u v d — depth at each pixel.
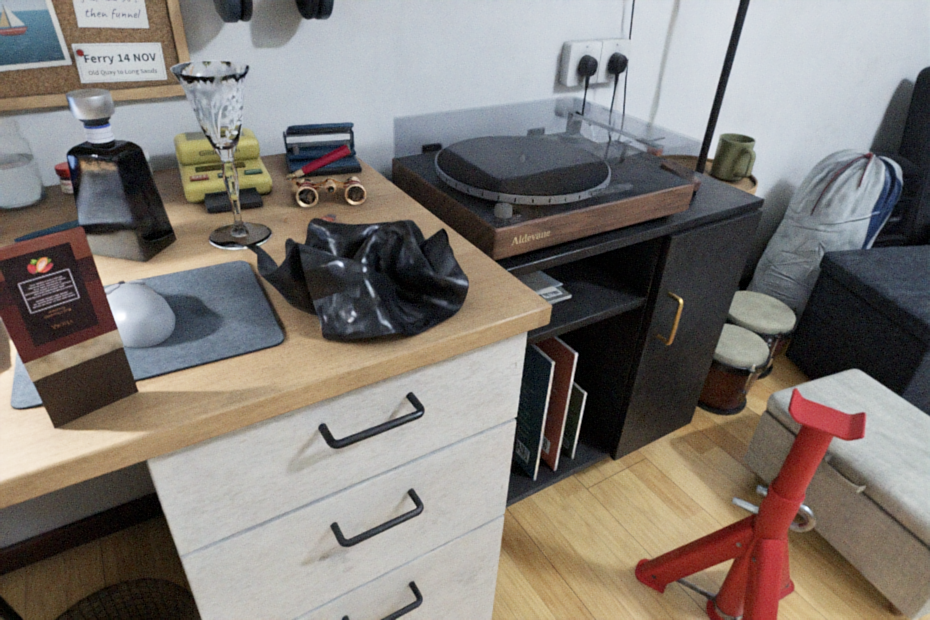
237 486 0.564
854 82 1.872
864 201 1.658
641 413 1.286
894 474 1.097
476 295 0.652
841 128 1.966
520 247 0.866
